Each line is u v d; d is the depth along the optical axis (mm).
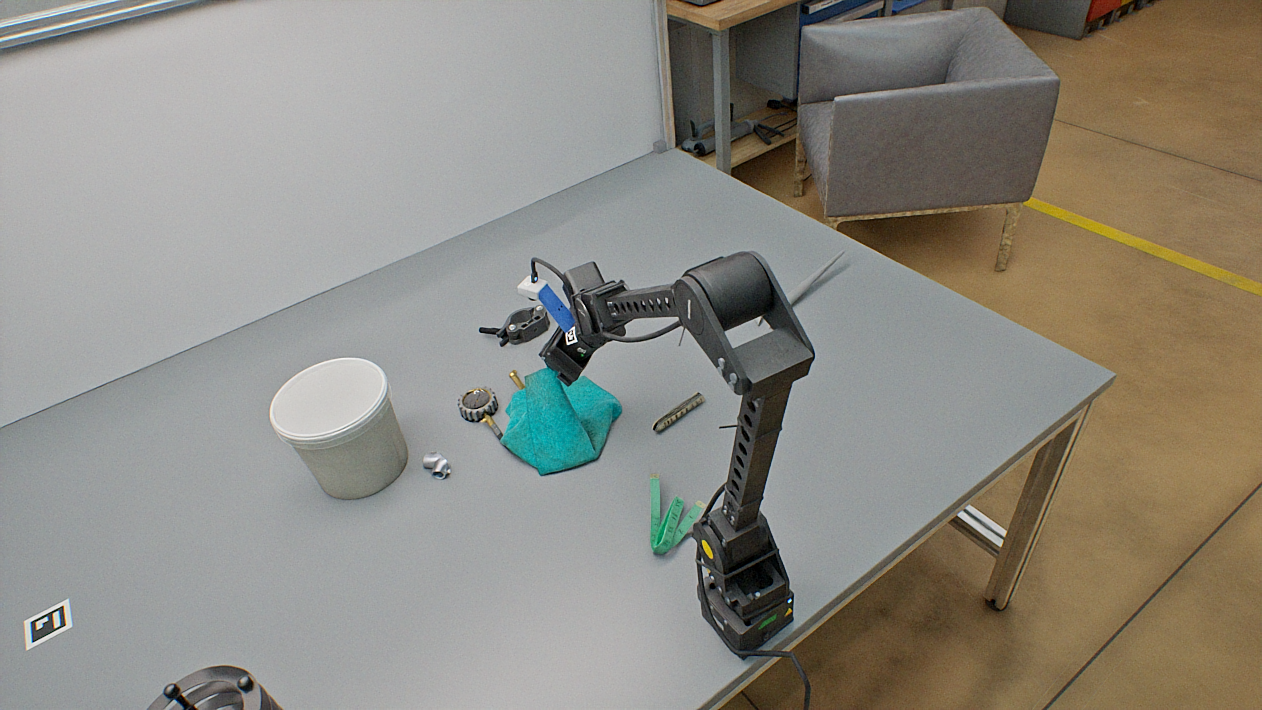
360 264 1823
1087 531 2011
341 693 1064
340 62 1575
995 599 1865
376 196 1762
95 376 1603
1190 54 4041
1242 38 4118
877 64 2879
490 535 1237
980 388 1375
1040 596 1890
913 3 3498
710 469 1295
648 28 1966
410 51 1645
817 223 1822
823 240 1767
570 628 1102
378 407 1240
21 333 1487
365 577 1200
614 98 2011
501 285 1756
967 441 1288
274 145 1580
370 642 1117
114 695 1096
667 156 2146
